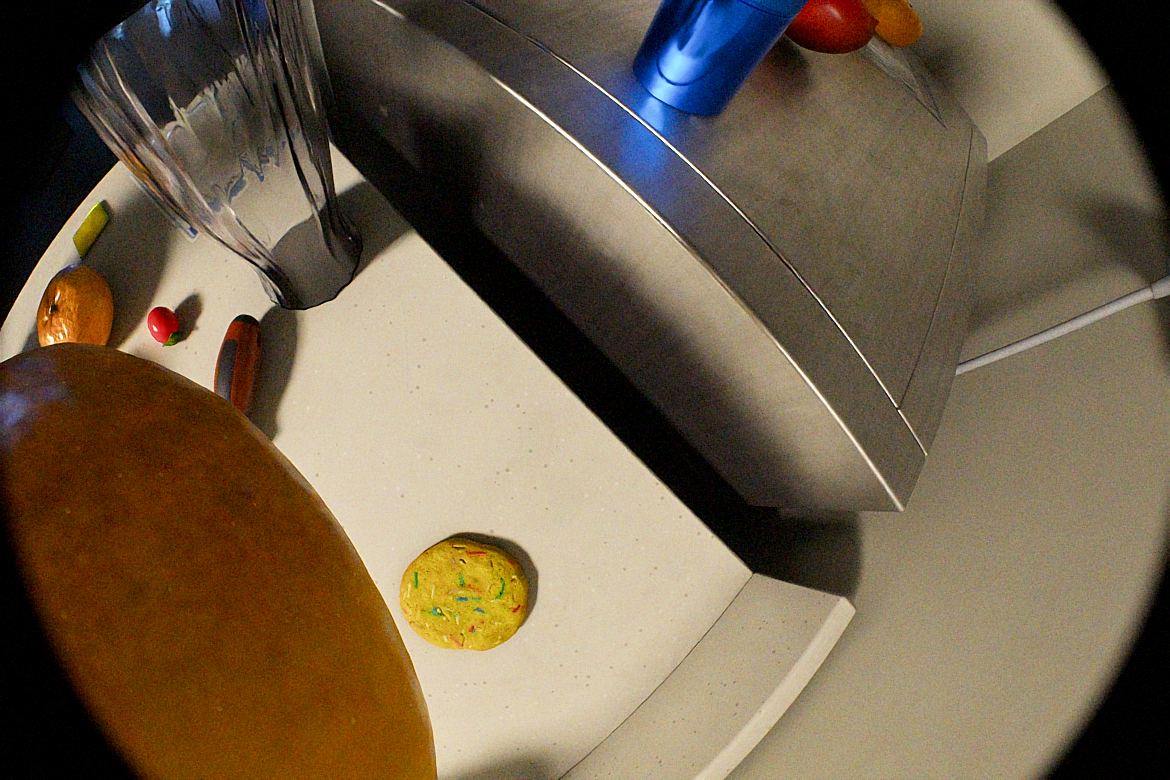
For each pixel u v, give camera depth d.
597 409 0.373
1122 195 0.115
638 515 0.232
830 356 0.163
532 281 0.277
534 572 0.212
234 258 0.198
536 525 0.217
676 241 0.156
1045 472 0.121
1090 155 0.162
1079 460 0.104
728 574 0.238
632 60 0.172
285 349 0.199
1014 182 0.289
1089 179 0.160
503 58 0.153
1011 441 0.154
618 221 0.172
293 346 0.201
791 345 0.158
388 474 0.203
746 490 0.272
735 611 0.223
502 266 0.294
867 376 0.167
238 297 0.195
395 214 0.229
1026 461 0.137
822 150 0.194
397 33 0.160
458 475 0.212
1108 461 0.086
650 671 0.215
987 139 0.356
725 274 0.156
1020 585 0.100
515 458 0.222
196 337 0.183
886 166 0.214
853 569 0.199
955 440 0.197
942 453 0.200
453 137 0.207
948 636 0.116
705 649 0.213
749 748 0.140
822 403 0.159
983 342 0.224
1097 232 0.140
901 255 0.195
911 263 0.196
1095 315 0.107
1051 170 0.224
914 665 0.120
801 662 0.155
